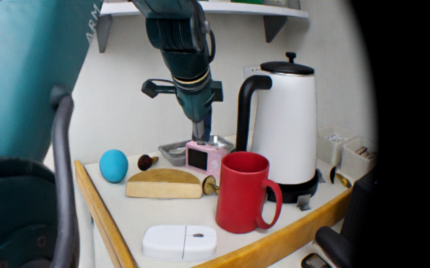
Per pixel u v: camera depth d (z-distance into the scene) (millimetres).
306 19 554
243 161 418
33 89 119
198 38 325
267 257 288
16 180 109
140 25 660
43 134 125
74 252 131
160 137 735
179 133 734
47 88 124
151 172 572
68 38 131
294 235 284
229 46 677
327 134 511
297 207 380
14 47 120
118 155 612
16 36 120
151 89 474
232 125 736
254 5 526
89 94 699
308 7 530
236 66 692
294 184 393
